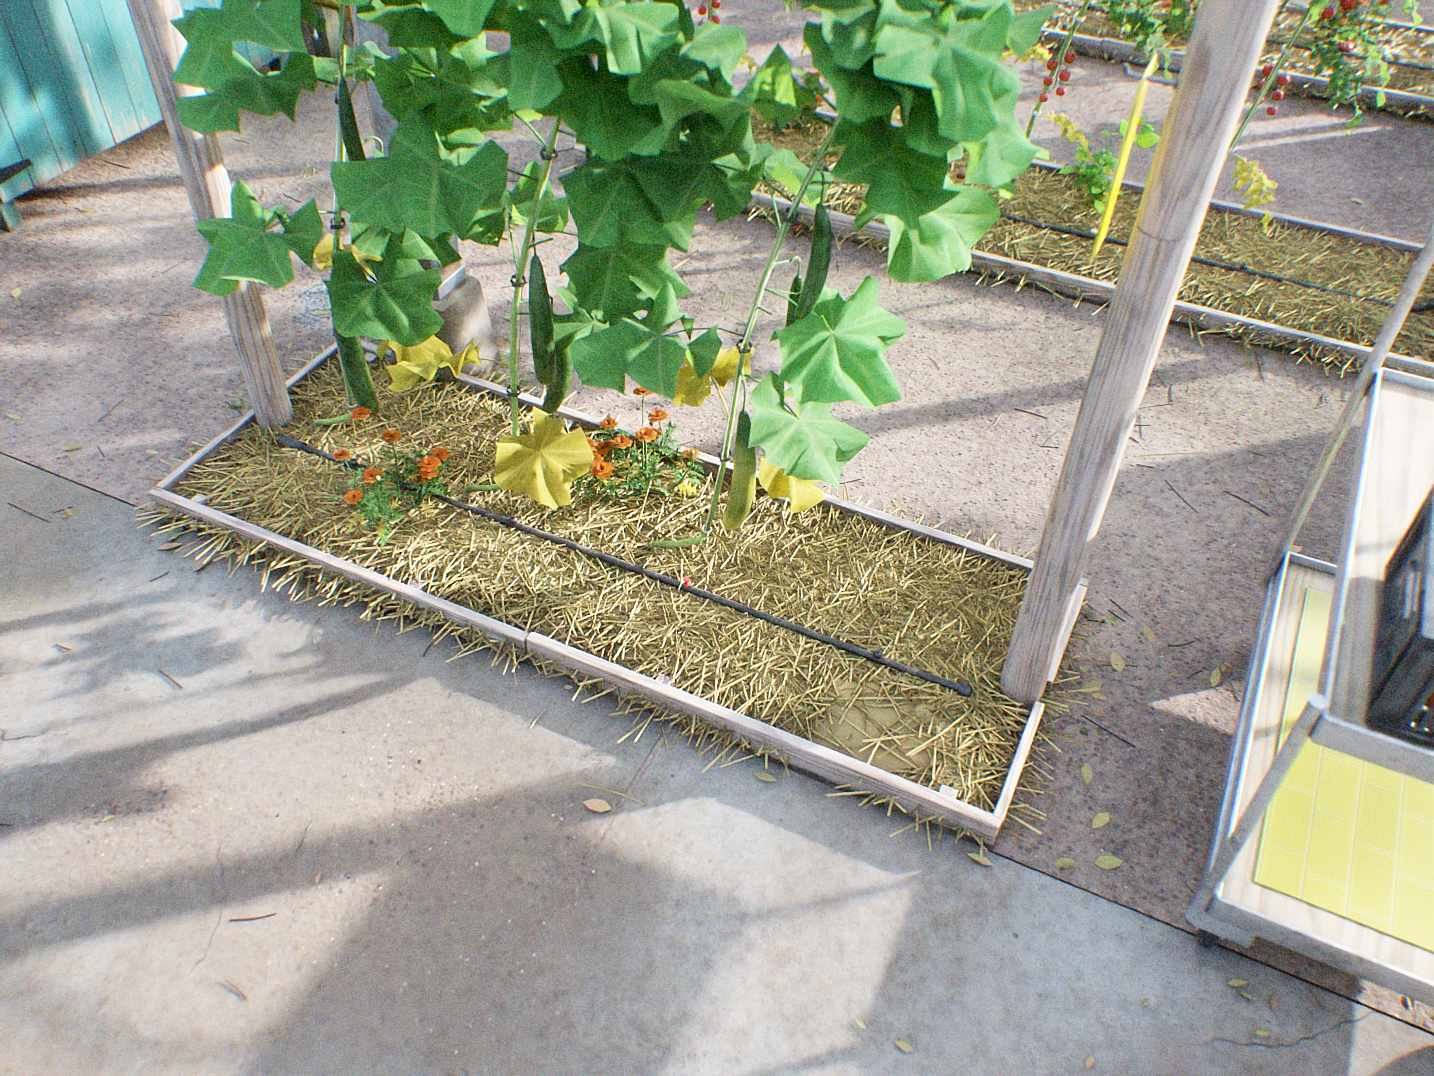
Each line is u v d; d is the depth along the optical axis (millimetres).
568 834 2080
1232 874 1833
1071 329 3207
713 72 1783
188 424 2838
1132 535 2647
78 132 3480
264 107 1955
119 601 2441
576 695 2249
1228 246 3401
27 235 3403
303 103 4037
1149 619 2471
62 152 3454
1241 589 2538
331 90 4112
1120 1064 1827
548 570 2437
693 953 1933
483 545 2485
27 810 2095
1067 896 2022
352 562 2469
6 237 3393
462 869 2028
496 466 2292
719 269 3380
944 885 2030
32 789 2125
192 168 2321
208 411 2874
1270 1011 1893
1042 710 2220
